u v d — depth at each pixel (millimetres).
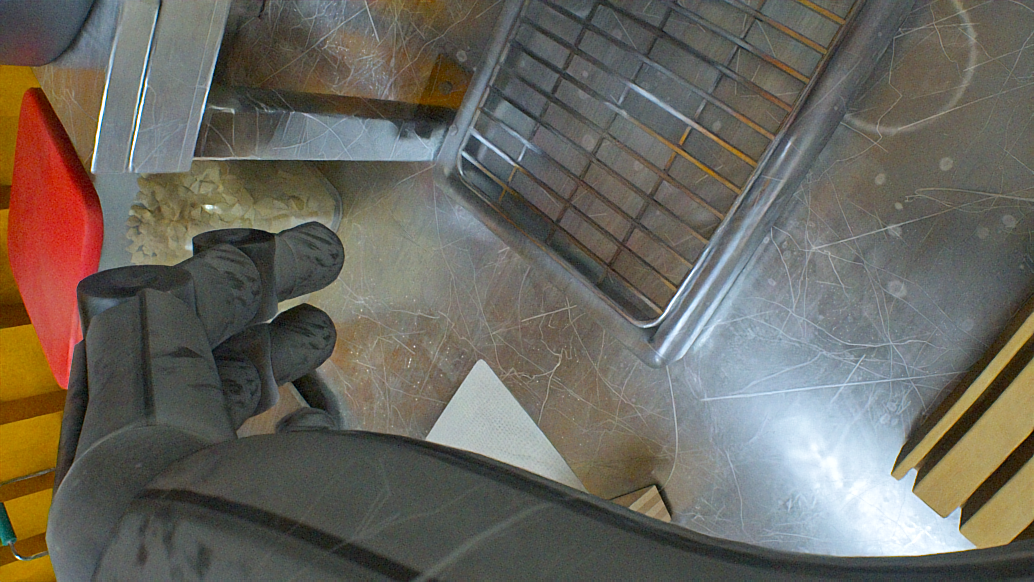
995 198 217
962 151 222
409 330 409
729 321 285
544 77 321
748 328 280
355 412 453
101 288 67
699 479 302
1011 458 215
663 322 282
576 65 310
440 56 363
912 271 238
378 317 425
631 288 286
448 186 342
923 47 225
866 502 257
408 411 419
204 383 52
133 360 53
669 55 281
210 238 91
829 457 264
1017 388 196
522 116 332
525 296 351
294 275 97
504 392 367
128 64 210
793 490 275
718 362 290
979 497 216
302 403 463
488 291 366
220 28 227
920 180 232
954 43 218
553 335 343
